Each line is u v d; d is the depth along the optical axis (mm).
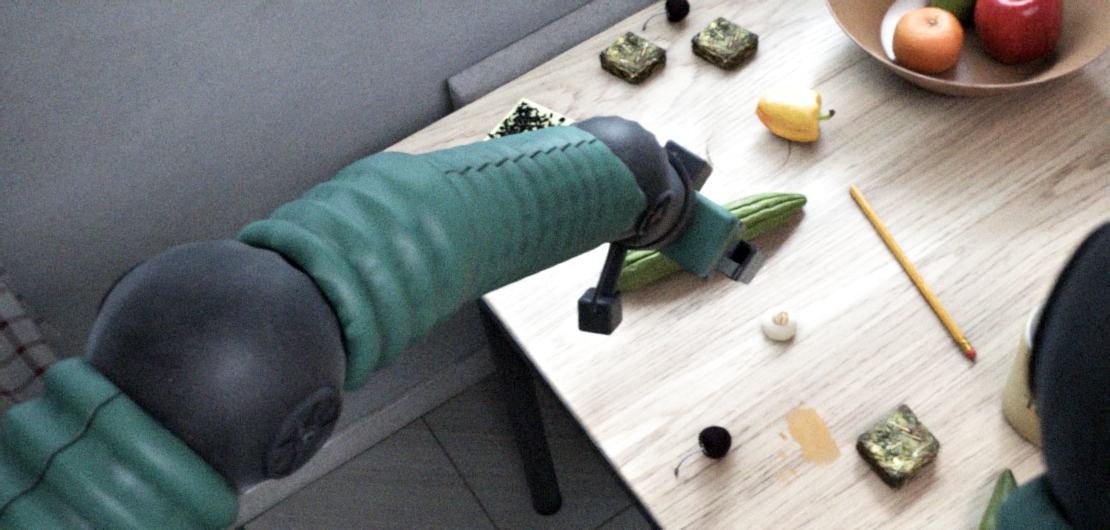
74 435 411
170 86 1219
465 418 1842
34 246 1258
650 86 1181
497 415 1838
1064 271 225
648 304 1033
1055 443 213
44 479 405
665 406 974
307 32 1268
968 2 1140
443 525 1744
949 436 929
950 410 941
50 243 1267
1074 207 1038
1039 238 1024
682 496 927
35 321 1270
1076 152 1072
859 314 1002
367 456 1825
